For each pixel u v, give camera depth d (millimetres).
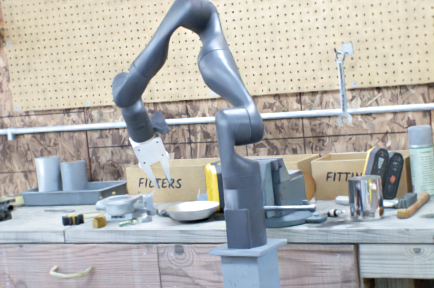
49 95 3737
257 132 2492
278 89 3338
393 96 3200
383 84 3182
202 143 3516
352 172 3078
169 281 2910
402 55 3144
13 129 3829
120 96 2901
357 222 2721
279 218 2751
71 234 3040
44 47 3722
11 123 3861
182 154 3556
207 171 3105
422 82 3128
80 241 3029
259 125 2491
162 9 3488
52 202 3550
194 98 3478
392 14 3141
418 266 2591
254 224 2504
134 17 3540
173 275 2901
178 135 3553
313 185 3059
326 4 3230
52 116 3775
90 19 3619
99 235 2997
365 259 2651
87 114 3707
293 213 2769
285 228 2735
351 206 2739
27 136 3836
